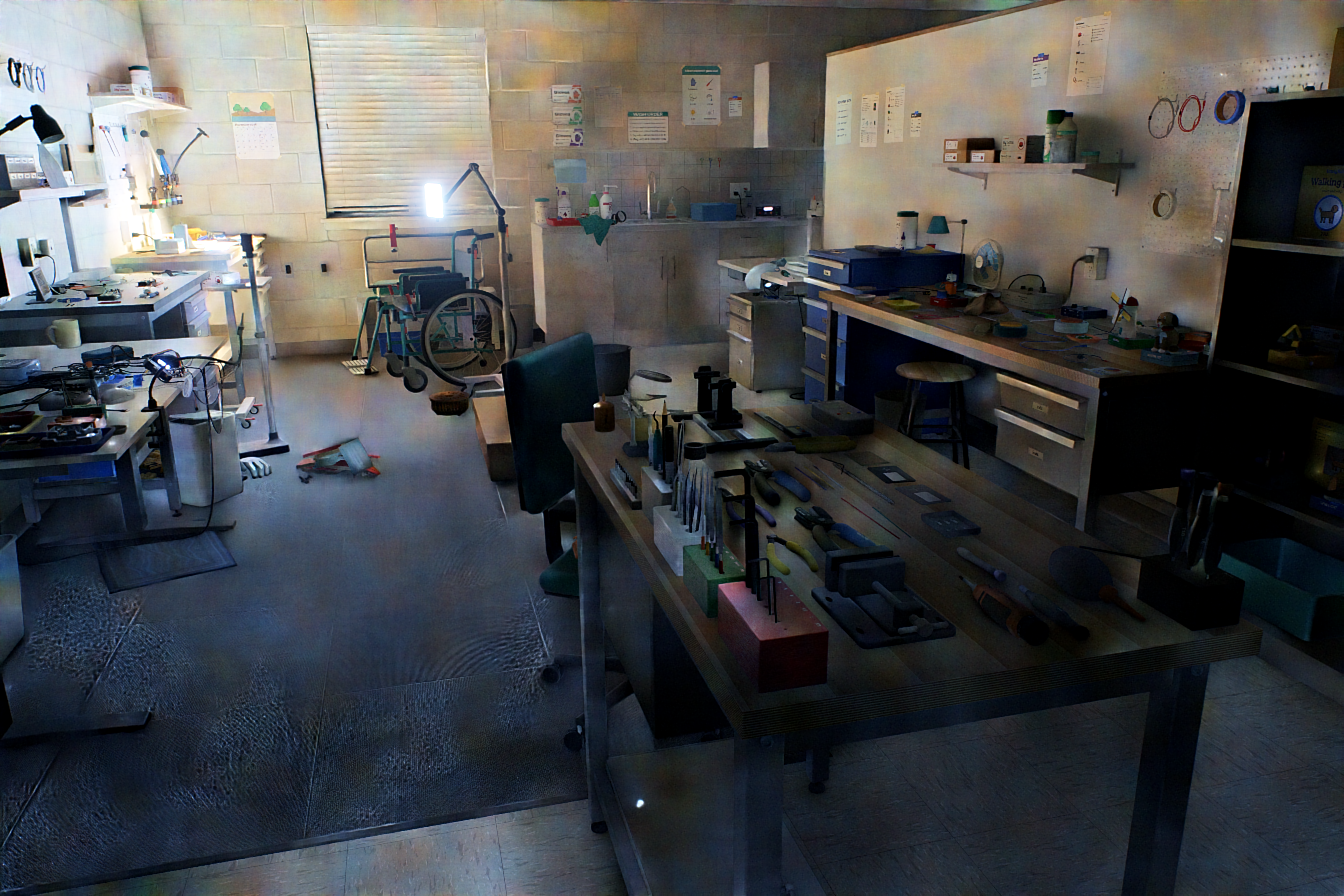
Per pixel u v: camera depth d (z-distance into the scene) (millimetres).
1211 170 3205
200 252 5484
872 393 4773
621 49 7224
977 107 4498
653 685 1506
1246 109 2605
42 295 3707
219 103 6657
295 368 6778
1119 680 1057
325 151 6931
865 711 935
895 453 1666
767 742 950
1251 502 2965
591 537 1887
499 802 2182
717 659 993
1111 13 3618
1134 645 1010
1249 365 2679
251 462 4467
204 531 3735
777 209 7450
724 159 7624
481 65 7038
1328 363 2619
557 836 2070
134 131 6001
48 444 2208
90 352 3207
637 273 7115
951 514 1370
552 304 7018
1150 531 3646
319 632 2980
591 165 7386
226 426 4118
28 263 4060
